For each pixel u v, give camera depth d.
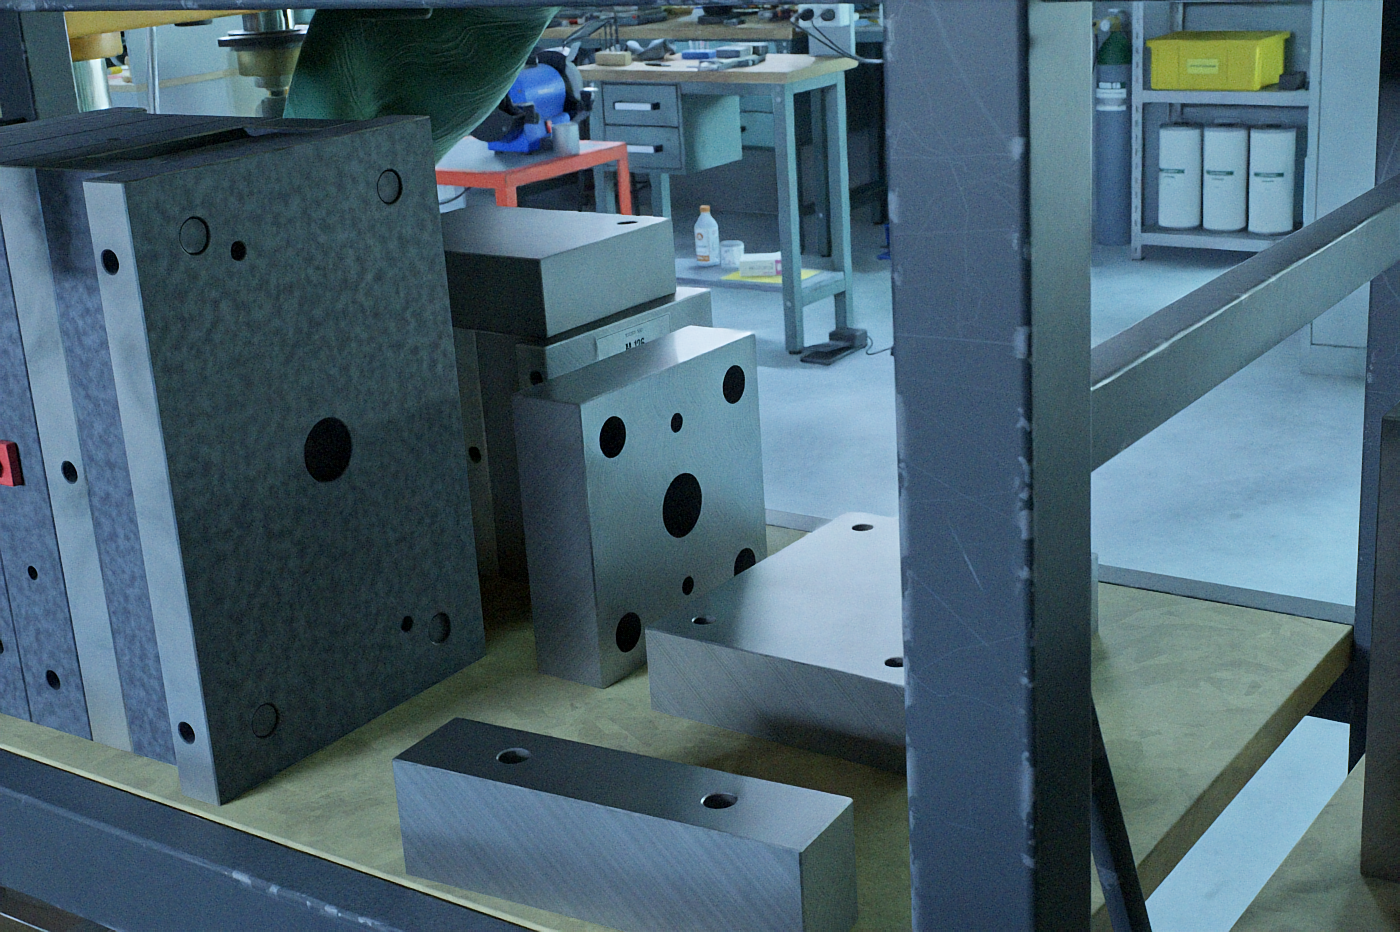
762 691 0.928
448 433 1.006
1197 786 0.865
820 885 0.738
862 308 6.394
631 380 0.993
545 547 0.999
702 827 0.741
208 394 0.867
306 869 0.845
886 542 1.057
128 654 0.942
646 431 1.004
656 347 1.056
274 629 0.919
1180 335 0.668
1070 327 0.562
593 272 1.117
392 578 0.984
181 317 0.848
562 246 1.108
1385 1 0.914
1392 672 0.751
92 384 0.896
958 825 0.603
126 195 0.815
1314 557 4.013
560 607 1.005
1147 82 7.027
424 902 0.811
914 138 0.541
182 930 0.883
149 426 0.850
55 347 0.904
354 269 0.934
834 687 0.901
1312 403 5.056
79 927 1.205
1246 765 0.903
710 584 1.071
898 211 0.551
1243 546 4.099
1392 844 0.772
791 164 5.692
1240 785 0.900
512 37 1.519
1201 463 4.643
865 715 0.895
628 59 5.990
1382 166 0.937
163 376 0.844
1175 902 2.769
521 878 0.797
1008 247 0.534
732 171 8.195
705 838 0.741
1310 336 5.291
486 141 4.653
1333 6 5.000
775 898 0.732
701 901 0.751
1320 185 5.154
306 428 0.920
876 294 6.578
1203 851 2.900
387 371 0.962
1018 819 0.589
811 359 5.741
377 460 0.964
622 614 1.009
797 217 5.756
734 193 8.222
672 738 0.945
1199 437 4.838
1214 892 2.788
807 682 0.910
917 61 0.534
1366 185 5.084
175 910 0.881
